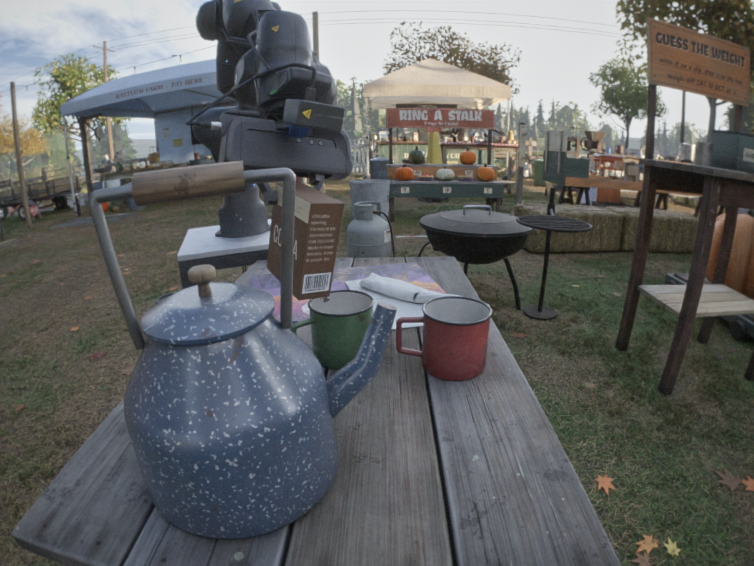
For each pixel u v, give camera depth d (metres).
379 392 0.470
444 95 7.377
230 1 0.665
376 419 0.422
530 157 11.138
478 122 4.396
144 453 0.252
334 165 0.576
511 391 0.458
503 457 0.355
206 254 1.000
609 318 1.894
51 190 7.225
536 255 3.038
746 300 1.265
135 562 0.238
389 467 0.353
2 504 0.765
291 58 0.518
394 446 0.380
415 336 0.605
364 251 2.653
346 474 0.345
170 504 0.260
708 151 1.169
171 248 3.589
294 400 0.279
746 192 0.984
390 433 0.399
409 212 4.972
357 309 0.574
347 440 0.390
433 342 0.483
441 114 4.382
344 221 4.464
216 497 0.251
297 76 0.470
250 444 0.251
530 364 1.536
